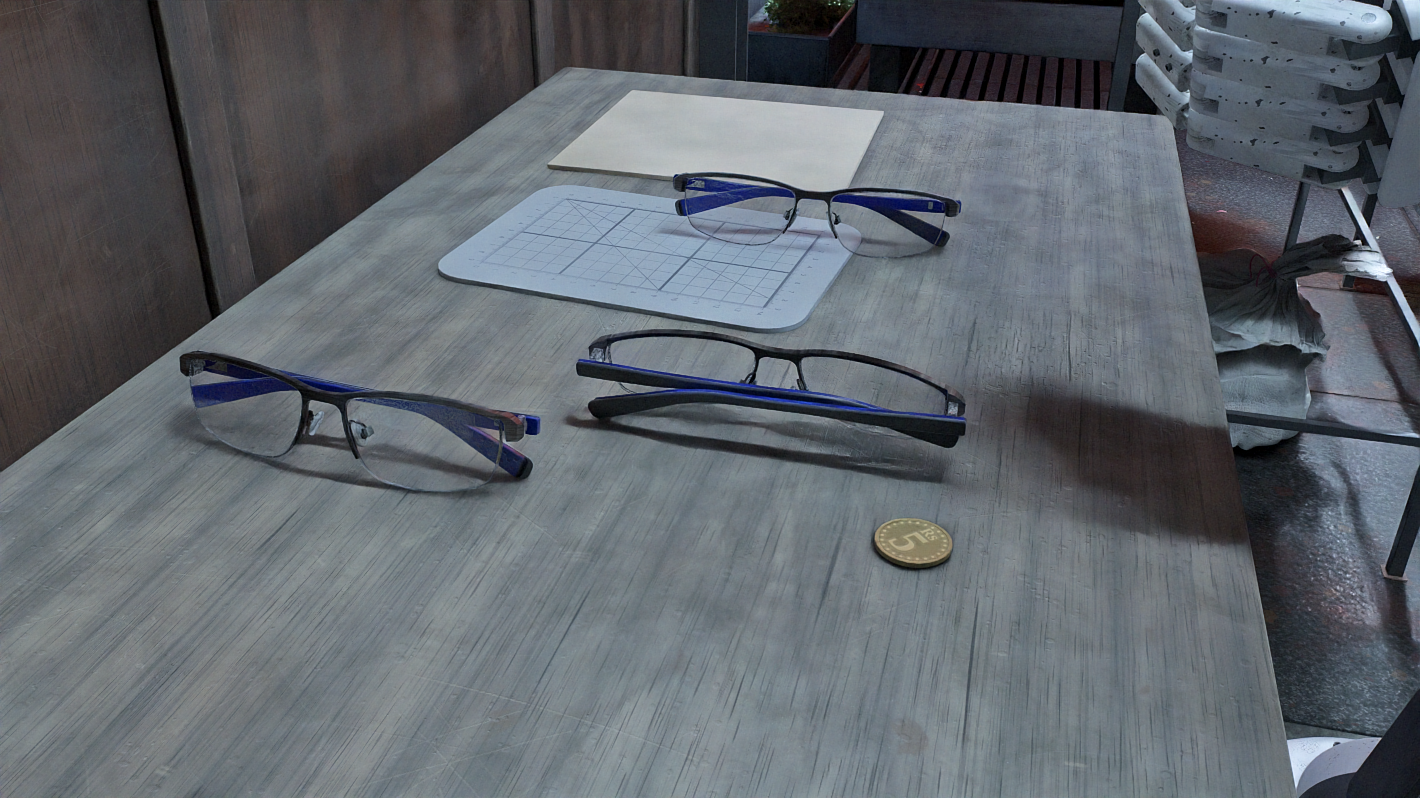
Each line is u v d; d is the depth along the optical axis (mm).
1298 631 1707
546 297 573
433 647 365
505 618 377
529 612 380
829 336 543
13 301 469
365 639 368
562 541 411
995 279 597
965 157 752
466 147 756
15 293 469
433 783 320
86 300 506
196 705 344
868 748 333
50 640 366
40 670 355
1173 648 369
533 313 559
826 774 325
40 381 487
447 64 787
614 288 577
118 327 526
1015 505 432
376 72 704
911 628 375
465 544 409
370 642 367
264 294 573
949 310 567
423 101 762
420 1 742
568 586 391
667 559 403
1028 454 461
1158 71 451
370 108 703
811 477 446
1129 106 2405
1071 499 436
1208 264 2192
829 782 322
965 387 505
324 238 674
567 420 478
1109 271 607
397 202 676
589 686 352
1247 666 363
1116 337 545
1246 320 2031
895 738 336
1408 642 1690
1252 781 324
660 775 324
